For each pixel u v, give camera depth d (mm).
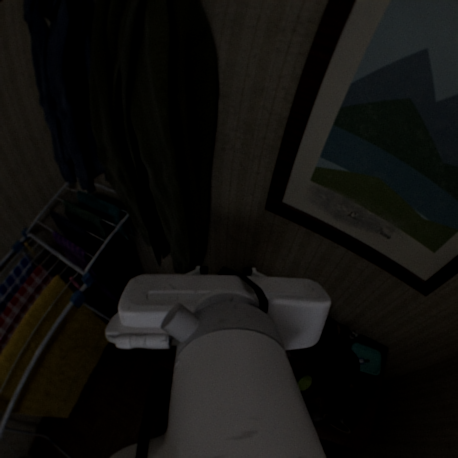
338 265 563
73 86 159
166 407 1130
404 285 529
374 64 174
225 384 83
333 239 474
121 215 580
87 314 620
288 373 110
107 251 665
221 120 321
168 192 341
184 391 85
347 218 426
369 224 417
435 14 78
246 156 383
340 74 202
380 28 124
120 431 967
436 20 85
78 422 878
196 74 215
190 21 120
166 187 328
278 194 421
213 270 794
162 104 178
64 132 221
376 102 223
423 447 614
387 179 325
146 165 279
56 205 538
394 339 745
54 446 737
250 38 175
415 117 220
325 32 145
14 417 521
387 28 121
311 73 206
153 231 466
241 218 538
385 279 540
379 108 230
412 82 177
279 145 346
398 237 415
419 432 672
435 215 340
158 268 950
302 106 257
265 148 358
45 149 350
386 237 427
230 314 124
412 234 395
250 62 214
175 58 152
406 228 390
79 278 859
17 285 404
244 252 649
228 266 739
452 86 157
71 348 574
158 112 187
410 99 200
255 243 601
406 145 263
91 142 294
